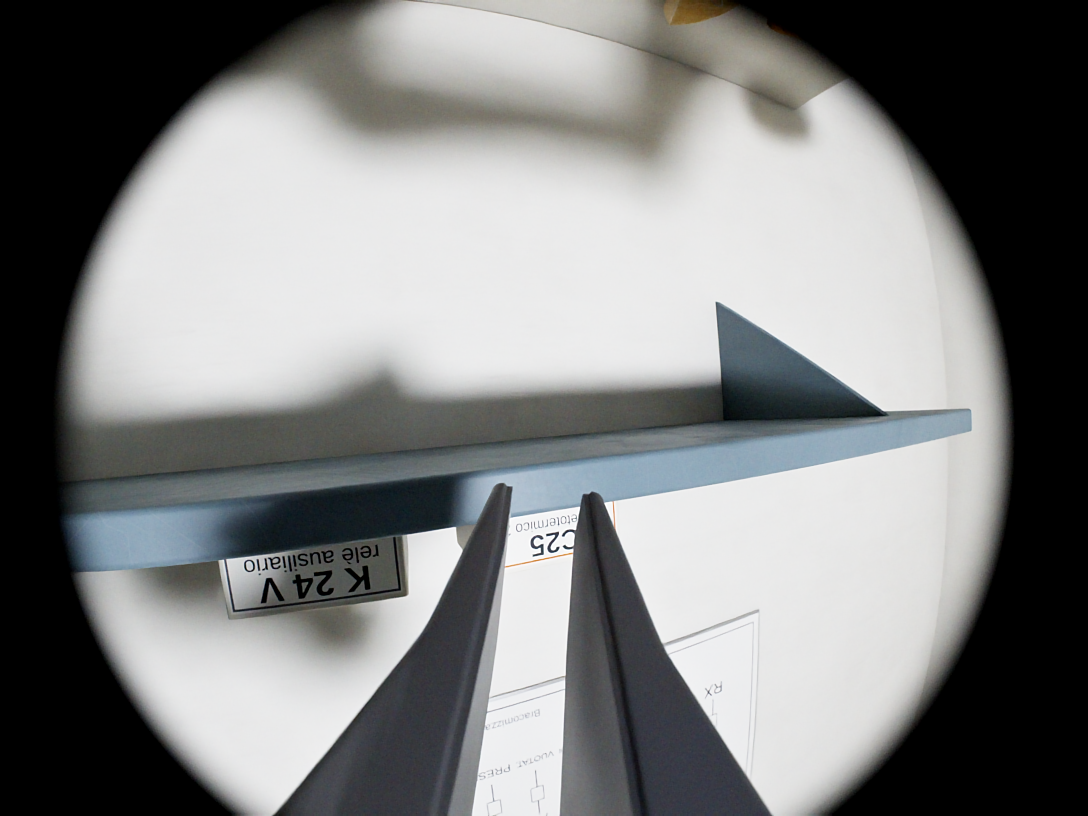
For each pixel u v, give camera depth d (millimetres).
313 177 304
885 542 575
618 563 56
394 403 330
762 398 399
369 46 314
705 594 445
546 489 161
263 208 292
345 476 165
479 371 354
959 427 286
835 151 533
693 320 433
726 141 453
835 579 530
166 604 272
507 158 360
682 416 430
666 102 422
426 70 332
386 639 330
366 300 321
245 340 291
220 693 284
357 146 315
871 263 556
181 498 129
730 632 456
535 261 371
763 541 475
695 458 186
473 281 351
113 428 259
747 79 448
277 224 297
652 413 416
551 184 375
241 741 288
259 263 293
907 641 622
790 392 369
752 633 469
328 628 314
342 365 316
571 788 55
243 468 257
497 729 360
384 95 321
